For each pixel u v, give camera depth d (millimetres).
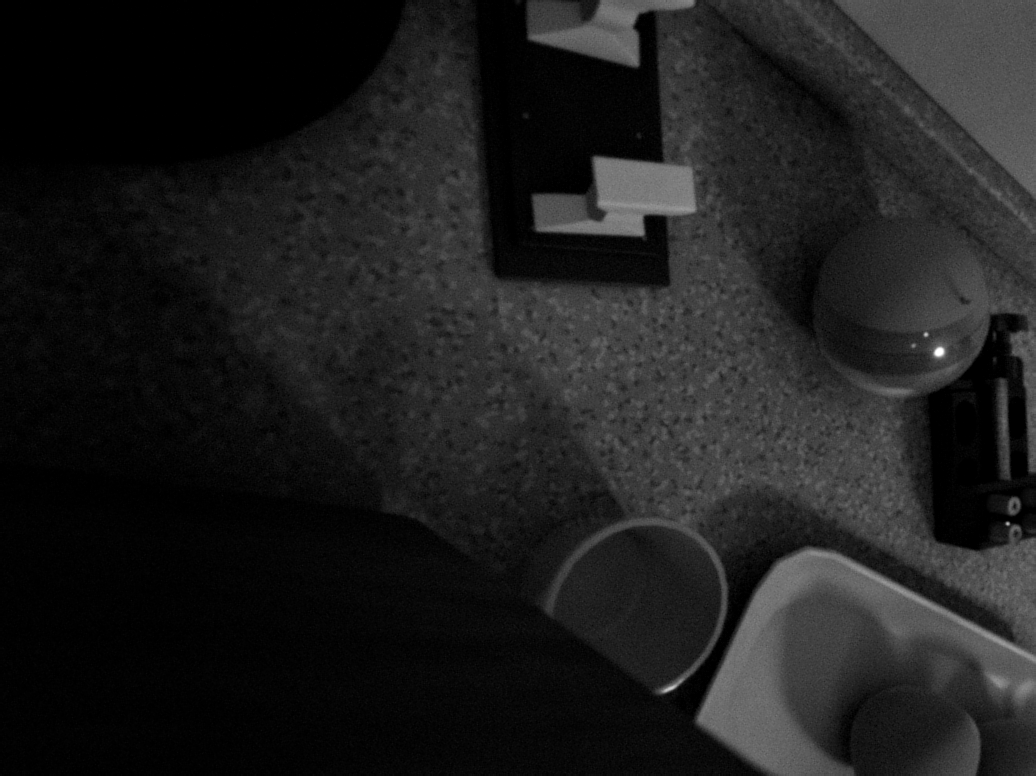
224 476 233
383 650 97
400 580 144
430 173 264
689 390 326
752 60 340
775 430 353
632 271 305
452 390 270
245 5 231
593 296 300
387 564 159
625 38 287
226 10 228
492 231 275
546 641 118
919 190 404
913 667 404
